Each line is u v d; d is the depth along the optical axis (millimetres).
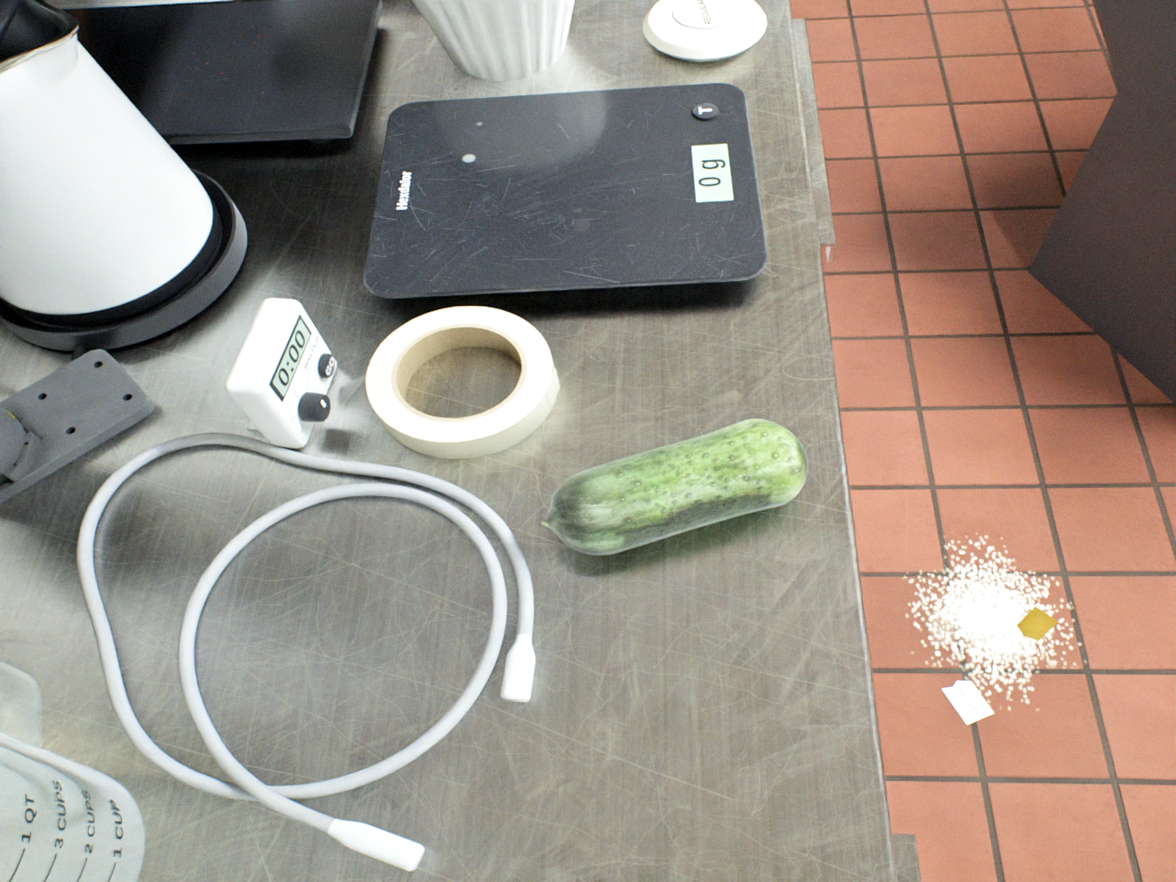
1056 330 1695
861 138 1982
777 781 501
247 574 587
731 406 624
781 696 524
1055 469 1554
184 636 560
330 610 571
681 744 515
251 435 641
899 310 1746
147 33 846
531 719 528
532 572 574
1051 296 1735
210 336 689
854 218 1868
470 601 567
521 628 544
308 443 634
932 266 1791
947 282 1769
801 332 651
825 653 535
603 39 830
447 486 599
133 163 620
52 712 551
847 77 2082
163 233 656
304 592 578
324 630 564
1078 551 1478
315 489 615
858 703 519
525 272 669
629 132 736
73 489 629
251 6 855
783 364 638
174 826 513
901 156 1948
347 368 664
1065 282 1691
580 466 609
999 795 1305
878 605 1457
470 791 510
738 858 483
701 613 552
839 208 1885
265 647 562
